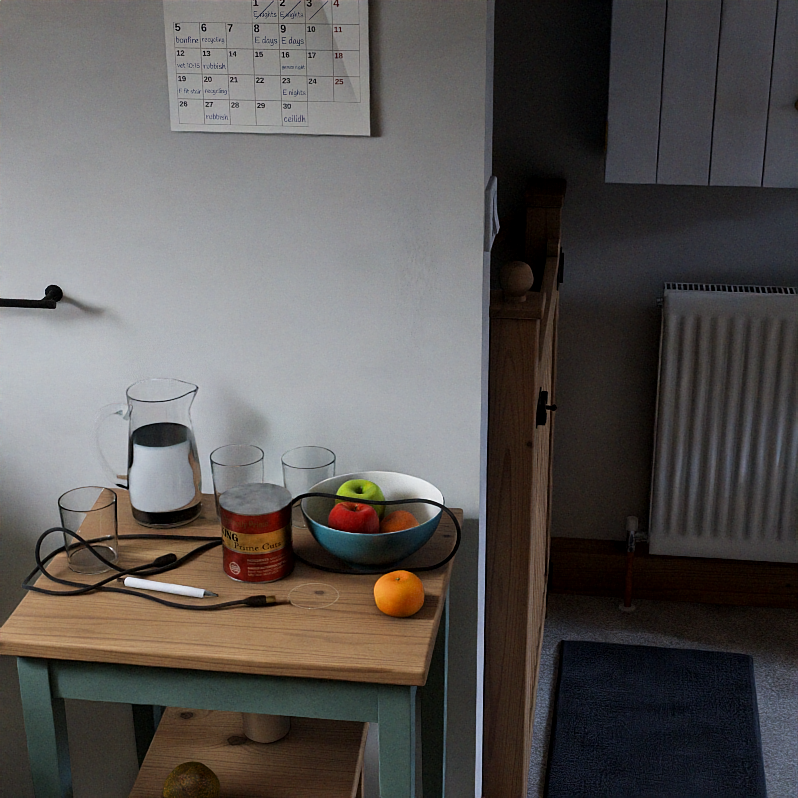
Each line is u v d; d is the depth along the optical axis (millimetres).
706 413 3080
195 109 1967
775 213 2988
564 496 3290
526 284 2143
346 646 1771
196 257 2055
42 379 2161
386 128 1948
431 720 2214
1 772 2444
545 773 2746
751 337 2997
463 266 2004
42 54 1978
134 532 2050
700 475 3133
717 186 2985
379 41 1907
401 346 2060
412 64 1912
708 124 2724
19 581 2298
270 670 1752
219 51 1934
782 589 3278
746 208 2993
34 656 1794
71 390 2160
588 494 3280
